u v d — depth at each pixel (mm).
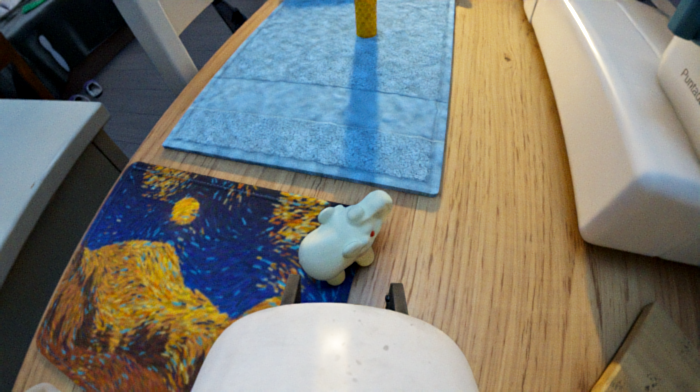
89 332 144
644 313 126
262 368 55
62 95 1509
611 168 125
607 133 132
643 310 129
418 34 276
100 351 138
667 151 102
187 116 232
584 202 148
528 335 137
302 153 202
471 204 179
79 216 246
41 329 143
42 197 194
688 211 98
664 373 103
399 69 245
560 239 163
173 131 224
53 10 1253
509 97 229
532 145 201
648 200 103
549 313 141
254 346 61
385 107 221
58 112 240
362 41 272
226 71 262
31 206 185
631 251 139
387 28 284
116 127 1376
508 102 226
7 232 166
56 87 1420
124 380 130
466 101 227
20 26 1116
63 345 138
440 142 201
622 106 122
